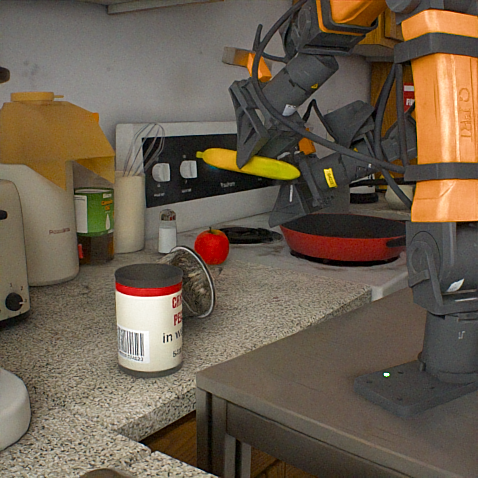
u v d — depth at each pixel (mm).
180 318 679
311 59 822
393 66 583
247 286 1021
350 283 1051
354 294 995
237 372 586
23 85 1133
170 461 502
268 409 526
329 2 718
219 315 876
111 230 1142
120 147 1339
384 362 613
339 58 2205
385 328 711
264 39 683
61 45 1192
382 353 636
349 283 1051
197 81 1567
